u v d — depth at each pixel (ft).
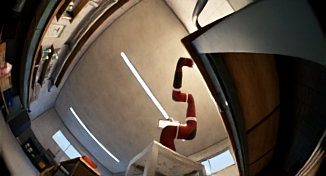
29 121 4.413
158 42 7.902
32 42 1.499
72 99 10.484
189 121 3.083
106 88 9.543
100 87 9.566
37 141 5.799
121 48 8.231
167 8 6.886
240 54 1.250
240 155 2.088
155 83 9.017
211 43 0.875
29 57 1.764
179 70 3.173
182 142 10.941
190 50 1.687
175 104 9.499
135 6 6.931
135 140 11.388
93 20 4.823
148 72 8.756
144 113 10.056
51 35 3.294
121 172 14.690
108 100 9.953
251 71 1.305
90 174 3.927
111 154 12.861
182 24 7.268
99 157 13.896
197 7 0.864
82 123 11.461
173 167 2.062
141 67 8.661
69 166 4.364
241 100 1.474
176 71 3.226
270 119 1.546
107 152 12.970
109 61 8.663
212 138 10.540
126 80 9.126
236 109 1.442
